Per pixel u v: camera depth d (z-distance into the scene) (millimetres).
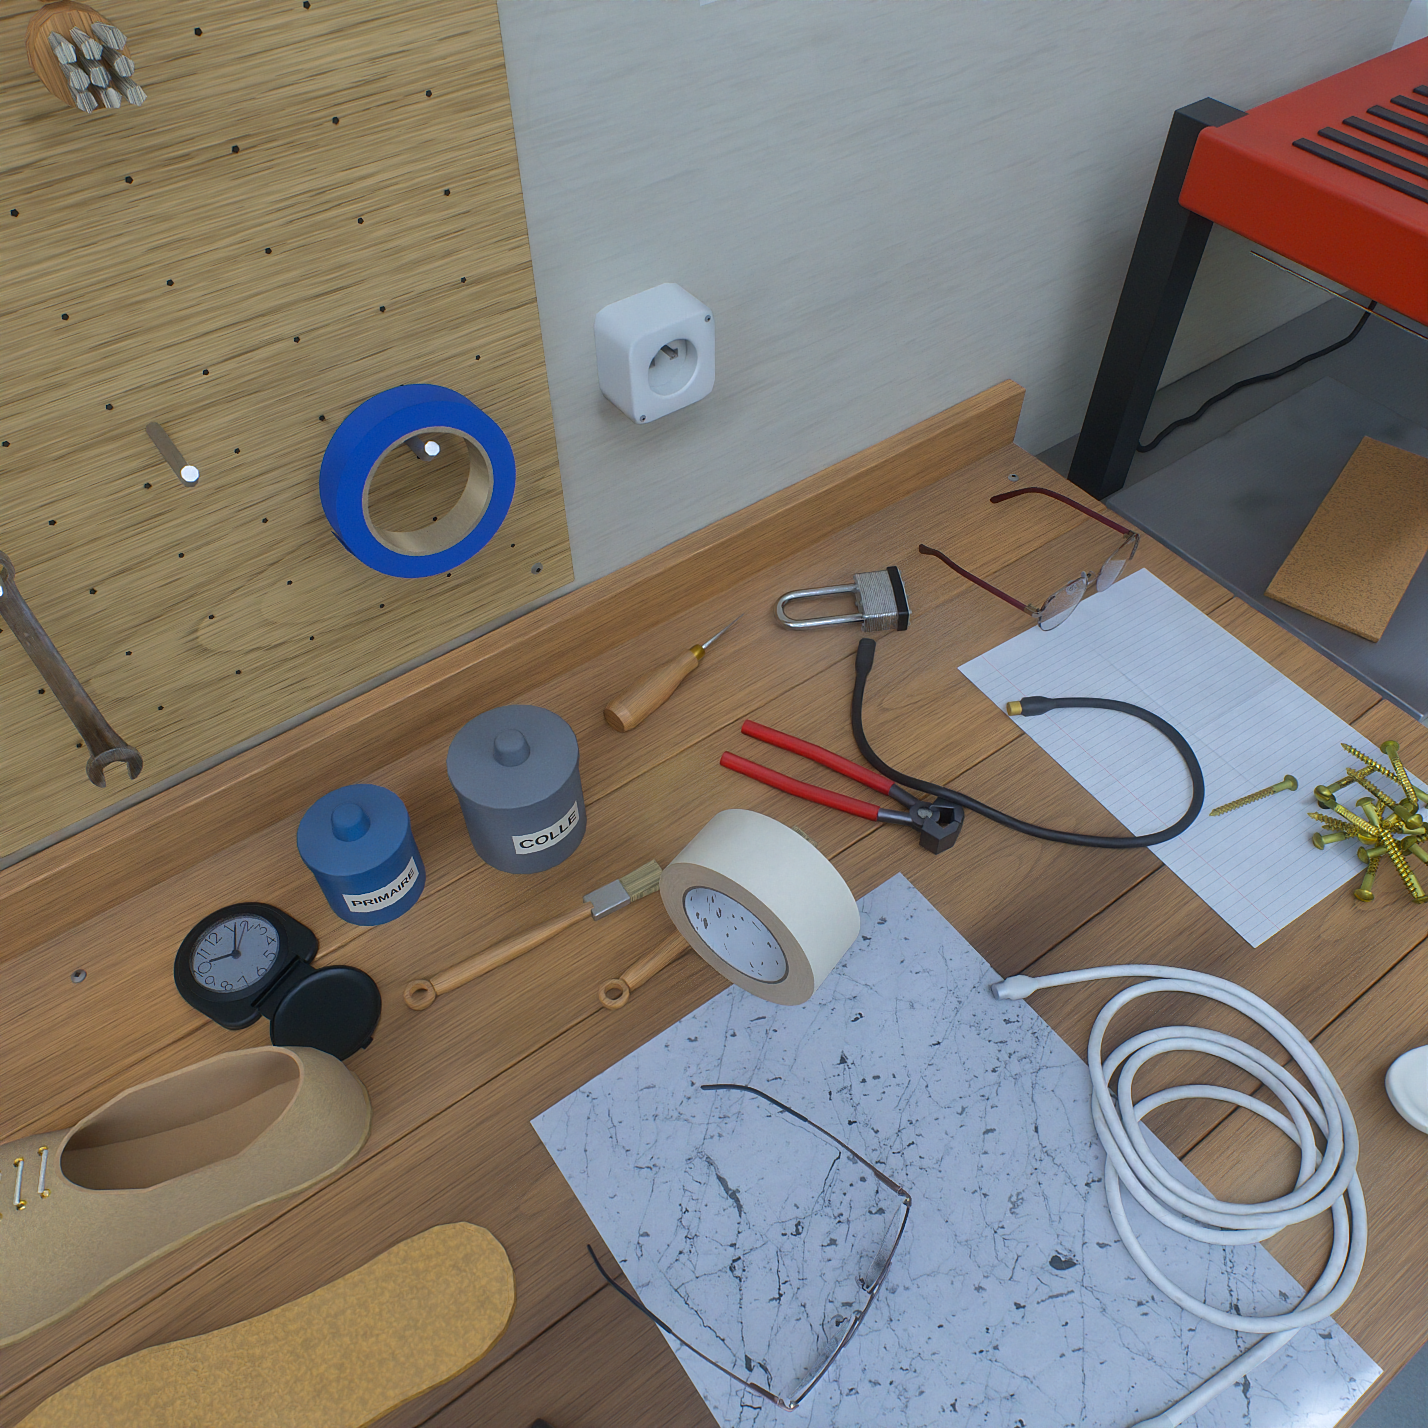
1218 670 913
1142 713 877
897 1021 727
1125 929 769
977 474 1073
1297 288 1304
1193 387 1256
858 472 984
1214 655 923
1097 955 757
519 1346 615
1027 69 833
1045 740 870
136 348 566
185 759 750
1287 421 1197
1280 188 829
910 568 993
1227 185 861
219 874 805
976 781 848
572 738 772
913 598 970
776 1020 729
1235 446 1171
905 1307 623
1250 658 920
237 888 797
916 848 812
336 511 640
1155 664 918
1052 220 961
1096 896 785
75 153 499
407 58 555
